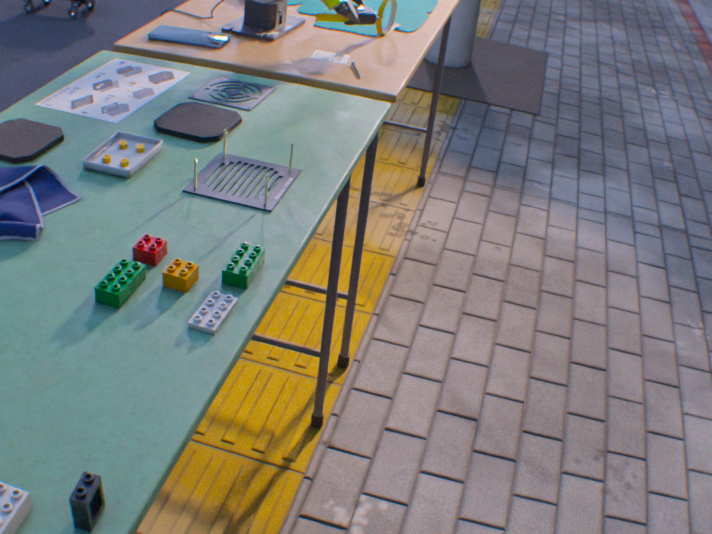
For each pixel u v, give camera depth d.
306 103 1.411
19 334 0.820
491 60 4.058
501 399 1.932
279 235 1.040
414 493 1.659
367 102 1.445
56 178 1.077
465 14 3.745
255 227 1.049
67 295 0.885
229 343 0.851
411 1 2.068
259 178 1.155
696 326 2.280
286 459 1.701
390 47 1.727
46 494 0.652
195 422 0.754
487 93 3.640
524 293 2.323
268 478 1.653
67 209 1.037
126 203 1.065
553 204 2.808
